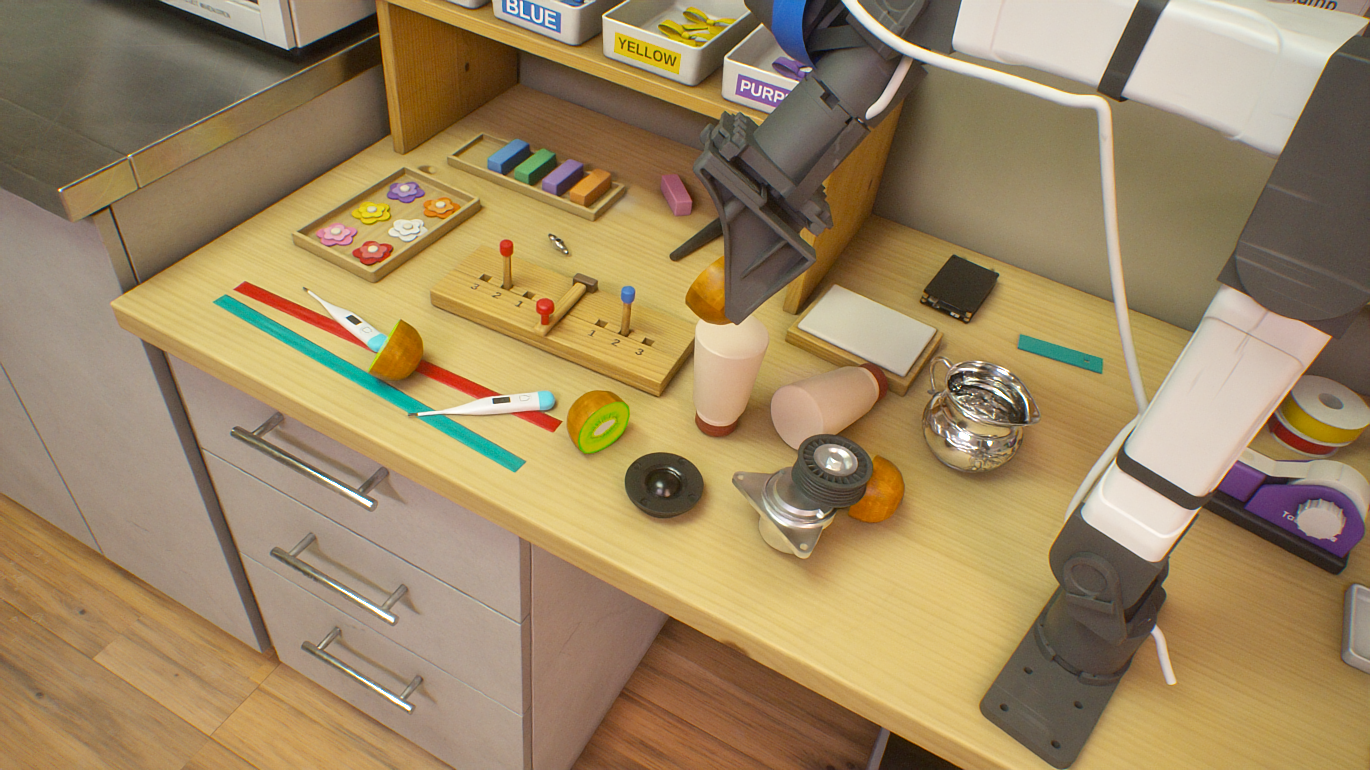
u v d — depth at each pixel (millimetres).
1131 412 933
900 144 1074
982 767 672
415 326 914
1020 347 983
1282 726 703
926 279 1055
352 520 994
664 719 1486
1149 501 593
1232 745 687
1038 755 665
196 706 1424
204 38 1026
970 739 669
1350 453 923
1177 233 987
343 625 1186
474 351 897
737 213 621
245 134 967
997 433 812
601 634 1252
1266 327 489
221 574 1259
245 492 1084
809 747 1478
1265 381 510
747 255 646
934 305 1010
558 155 1158
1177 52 466
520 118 1211
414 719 1267
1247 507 831
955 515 815
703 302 675
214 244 970
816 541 726
